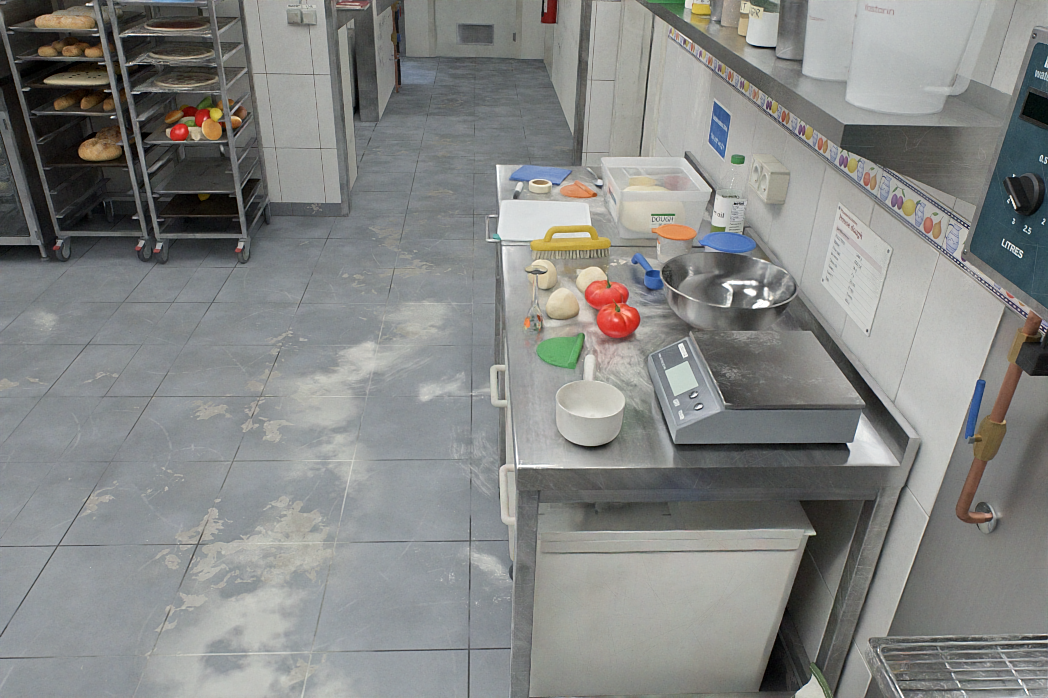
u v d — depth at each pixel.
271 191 4.795
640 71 4.472
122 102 4.093
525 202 2.559
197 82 3.956
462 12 9.280
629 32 4.356
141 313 3.742
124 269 4.153
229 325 3.666
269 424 3.009
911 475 1.466
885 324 1.560
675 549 1.612
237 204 4.328
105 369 3.311
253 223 4.336
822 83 1.399
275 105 4.553
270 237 4.580
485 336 3.645
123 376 3.268
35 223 4.053
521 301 1.967
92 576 2.334
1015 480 1.184
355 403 3.147
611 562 1.632
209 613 2.229
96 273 4.102
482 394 3.228
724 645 1.780
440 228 4.773
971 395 1.290
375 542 2.489
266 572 2.367
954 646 1.071
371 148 6.168
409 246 4.523
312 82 4.501
